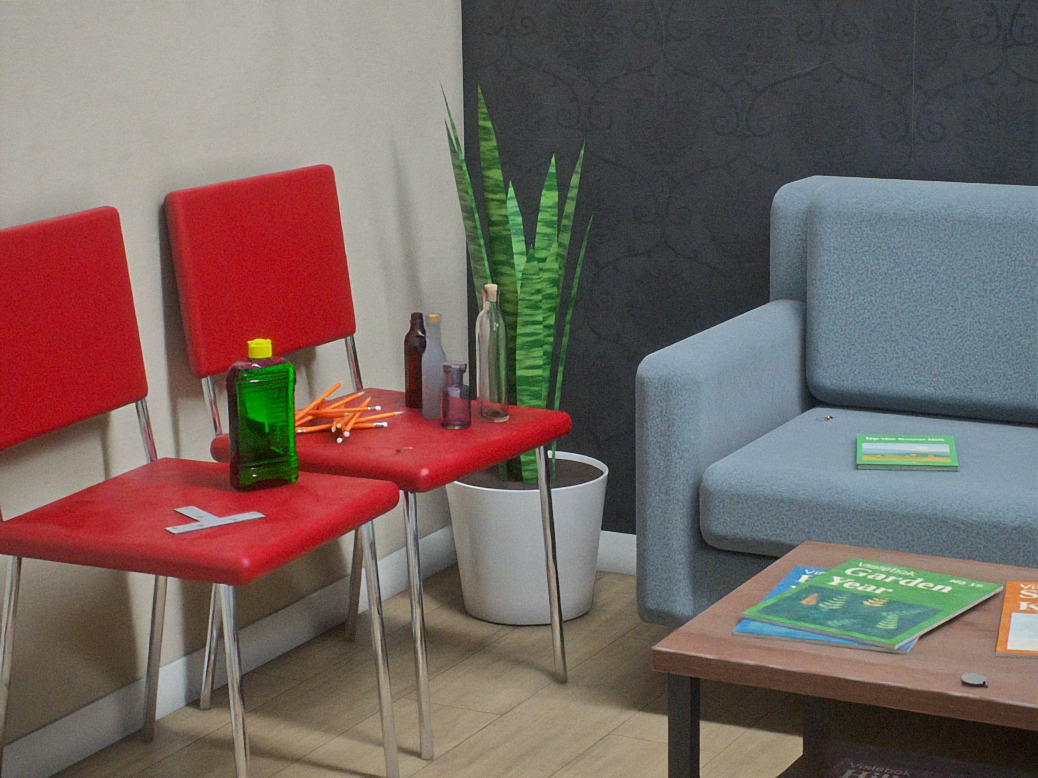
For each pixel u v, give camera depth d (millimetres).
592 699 3841
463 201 4101
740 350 3730
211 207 3707
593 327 4458
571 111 4390
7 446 3248
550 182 4285
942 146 4065
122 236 3515
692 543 3630
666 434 3594
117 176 3574
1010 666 2648
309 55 4011
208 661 3793
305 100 4013
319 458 3577
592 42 4342
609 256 4412
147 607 3738
